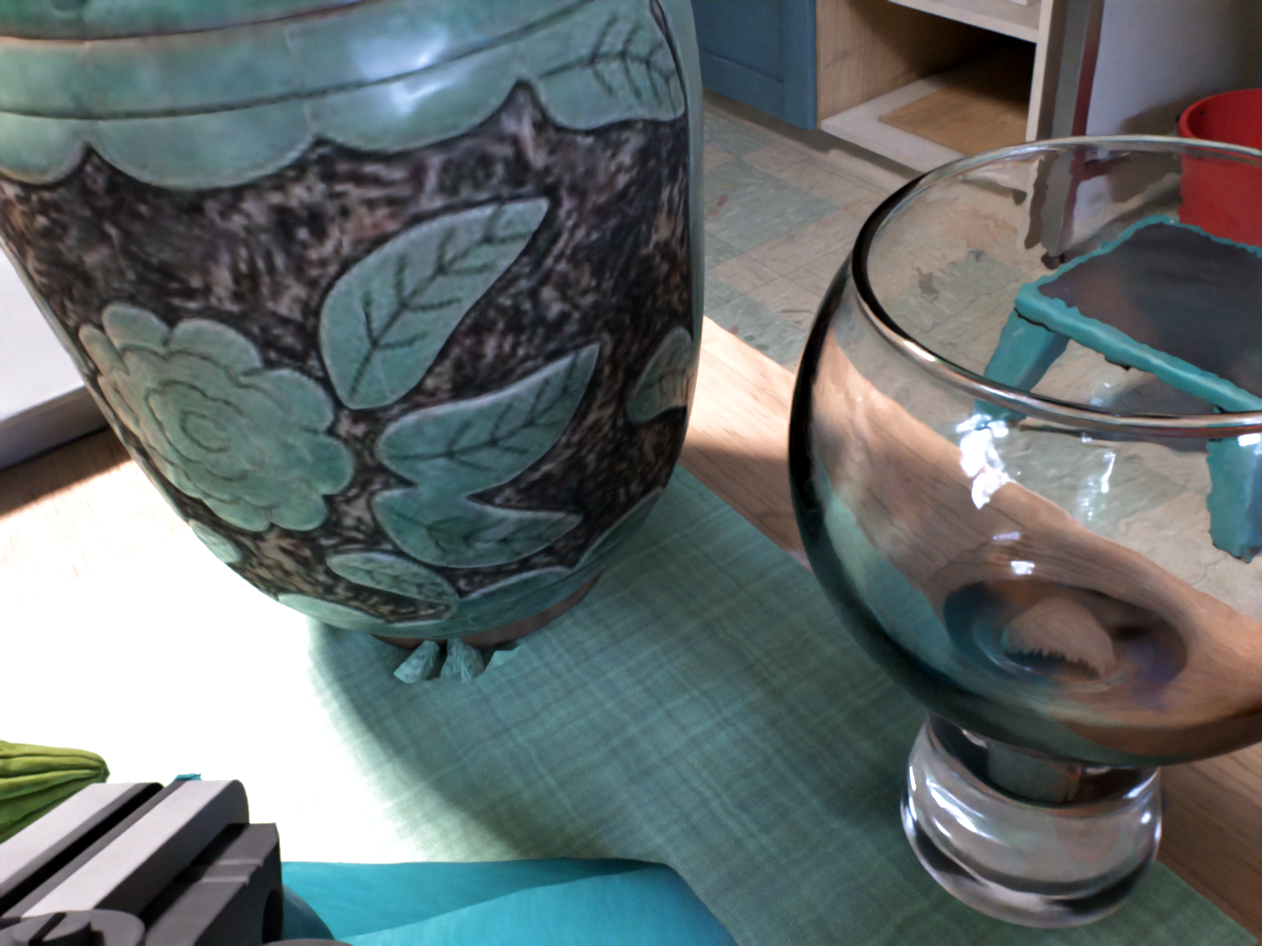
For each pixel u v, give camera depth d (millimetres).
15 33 201
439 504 252
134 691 339
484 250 215
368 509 251
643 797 289
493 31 200
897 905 258
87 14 192
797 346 1725
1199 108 1650
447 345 225
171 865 104
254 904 105
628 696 314
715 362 433
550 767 299
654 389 271
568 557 287
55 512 413
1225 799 269
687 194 260
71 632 362
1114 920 250
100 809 112
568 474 263
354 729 317
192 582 373
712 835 278
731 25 2133
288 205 201
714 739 300
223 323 216
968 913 255
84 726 331
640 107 228
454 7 197
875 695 304
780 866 269
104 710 335
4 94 205
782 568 344
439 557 265
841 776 286
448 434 239
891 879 263
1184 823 266
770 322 1785
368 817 294
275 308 213
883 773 285
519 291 225
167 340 222
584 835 282
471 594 280
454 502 252
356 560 264
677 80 240
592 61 214
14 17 199
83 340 237
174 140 196
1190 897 251
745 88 2169
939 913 256
